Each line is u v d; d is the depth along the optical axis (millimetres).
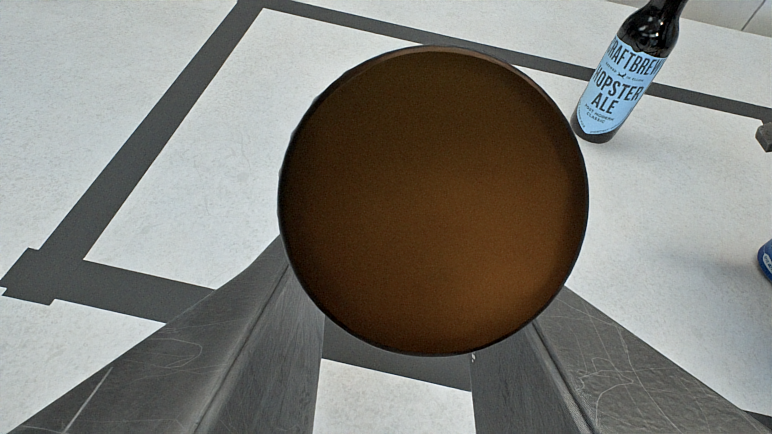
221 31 572
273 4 626
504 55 633
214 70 526
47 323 332
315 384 82
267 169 449
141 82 497
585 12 744
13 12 536
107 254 371
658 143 563
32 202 390
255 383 51
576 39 687
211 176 434
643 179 519
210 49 548
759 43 764
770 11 930
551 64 636
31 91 466
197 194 419
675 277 441
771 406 375
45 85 474
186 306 354
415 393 339
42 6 551
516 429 58
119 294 352
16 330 326
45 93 467
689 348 396
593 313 55
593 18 735
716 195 521
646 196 503
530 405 53
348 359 347
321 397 328
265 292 59
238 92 510
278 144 471
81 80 486
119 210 397
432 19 663
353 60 576
